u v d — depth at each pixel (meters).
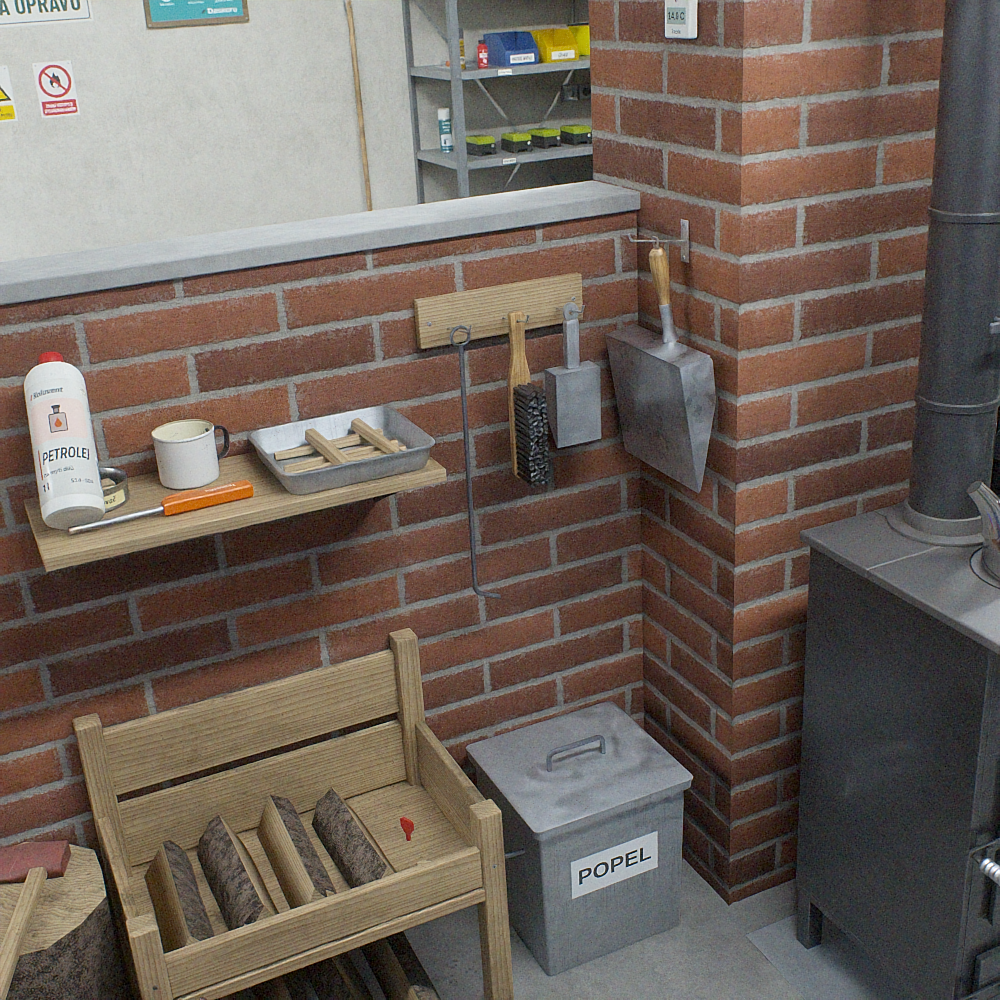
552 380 2.121
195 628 2.076
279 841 2.124
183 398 1.943
